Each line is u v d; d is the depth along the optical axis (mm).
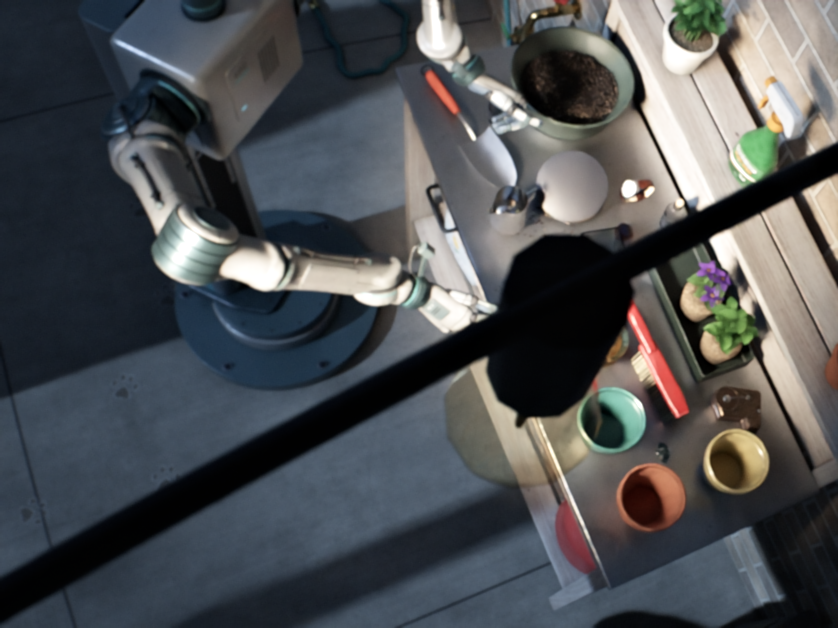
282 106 2582
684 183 1909
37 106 2313
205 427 2217
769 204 182
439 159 1761
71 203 2269
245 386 2274
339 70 2687
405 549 2297
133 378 2188
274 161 2518
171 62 1228
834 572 2050
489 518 2400
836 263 1628
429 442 2412
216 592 2099
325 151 2584
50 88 2343
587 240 167
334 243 2454
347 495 2290
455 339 153
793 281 1564
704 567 2563
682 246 172
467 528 2371
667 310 1804
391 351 2459
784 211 1596
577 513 1622
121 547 128
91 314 2200
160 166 1160
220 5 1269
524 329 157
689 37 1563
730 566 2591
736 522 1721
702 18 1483
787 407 1835
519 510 2436
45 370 2113
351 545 2252
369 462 2338
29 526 1985
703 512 1705
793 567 2243
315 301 2291
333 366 2342
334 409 143
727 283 1704
